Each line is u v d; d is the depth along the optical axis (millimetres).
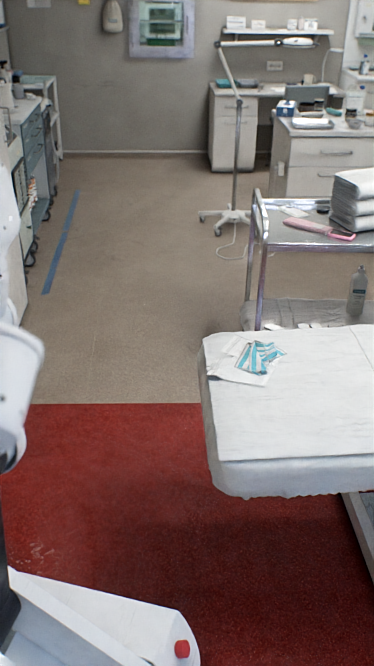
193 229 4625
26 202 3717
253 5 5645
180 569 2009
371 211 2560
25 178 3694
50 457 2457
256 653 1766
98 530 2142
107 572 1994
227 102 5538
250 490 1503
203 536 2127
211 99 5835
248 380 1731
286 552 2074
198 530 2149
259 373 1751
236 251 4277
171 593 1931
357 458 1487
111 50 5779
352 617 1869
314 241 2523
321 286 3823
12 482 2335
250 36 5776
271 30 5594
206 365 1823
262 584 1964
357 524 2083
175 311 3517
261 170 6010
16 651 1301
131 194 5315
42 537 2113
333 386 1703
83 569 2003
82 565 2016
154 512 2217
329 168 4140
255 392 1690
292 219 2692
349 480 1502
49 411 2710
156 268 4015
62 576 1979
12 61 5786
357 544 2107
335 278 3926
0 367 658
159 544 2094
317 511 2233
